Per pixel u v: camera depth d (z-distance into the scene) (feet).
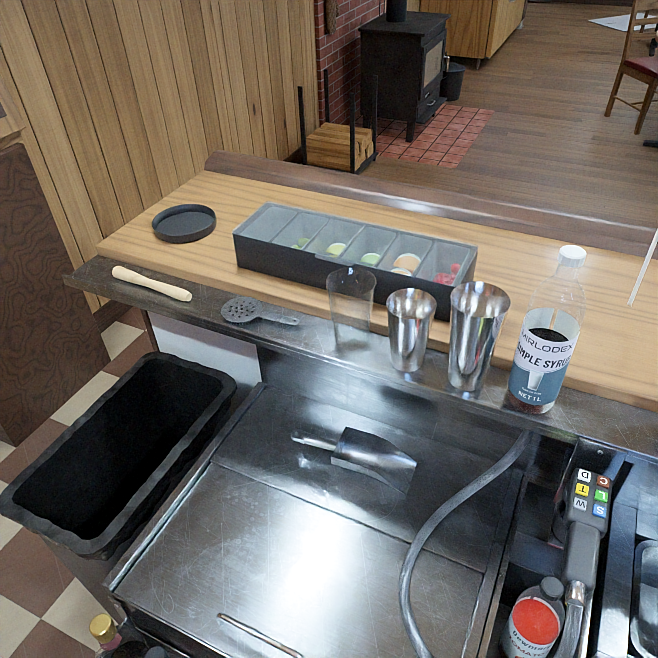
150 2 8.096
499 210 4.343
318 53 12.833
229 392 4.449
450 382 3.188
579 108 15.824
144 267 4.173
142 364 4.711
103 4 7.392
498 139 14.321
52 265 6.973
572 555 2.498
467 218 4.390
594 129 14.647
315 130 12.998
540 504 3.858
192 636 3.113
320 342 3.490
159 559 3.433
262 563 3.396
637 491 3.494
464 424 3.804
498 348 3.286
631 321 3.438
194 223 4.466
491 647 3.558
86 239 8.161
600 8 25.142
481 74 18.403
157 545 3.503
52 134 7.204
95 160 7.937
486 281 3.792
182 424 5.245
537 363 2.765
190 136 9.651
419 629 3.086
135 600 3.248
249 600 3.230
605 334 3.354
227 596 3.251
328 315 3.634
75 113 7.436
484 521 3.538
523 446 3.326
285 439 4.072
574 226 4.143
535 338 2.693
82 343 7.772
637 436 2.876
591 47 20.450
